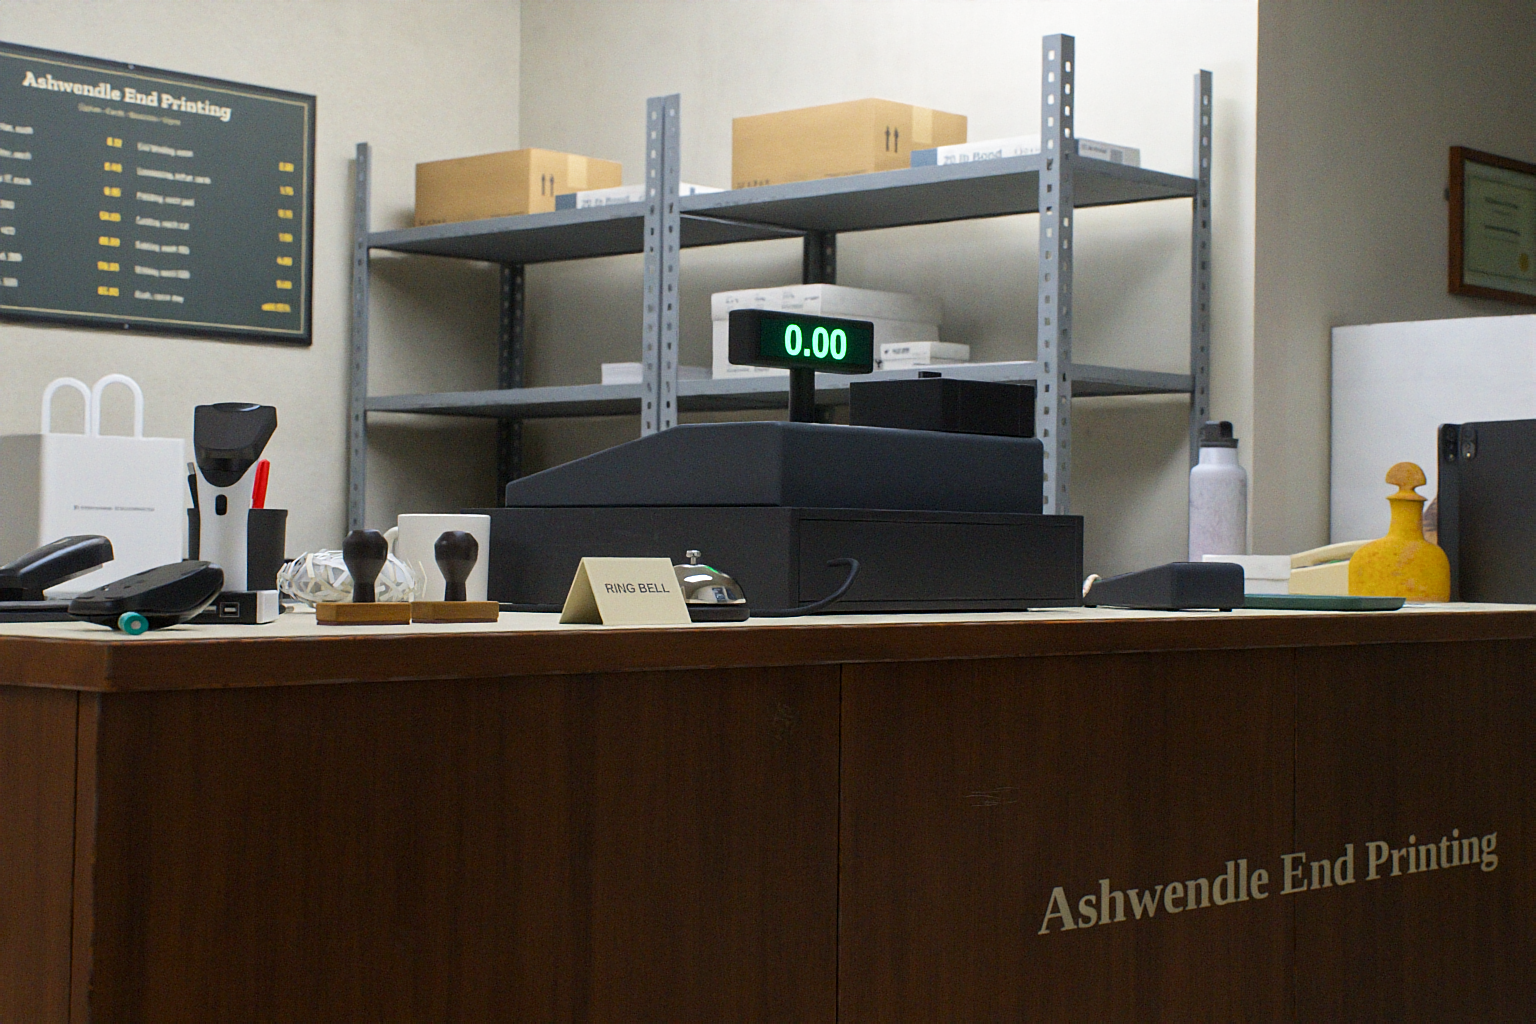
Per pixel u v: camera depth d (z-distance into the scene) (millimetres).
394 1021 1628
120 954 1482
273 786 1562
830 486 2185
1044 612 2333
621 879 1775
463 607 1815
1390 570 3068
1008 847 2095
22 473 4085
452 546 1812
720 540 2154
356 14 4902
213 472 1763
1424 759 2598
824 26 4653
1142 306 4166
